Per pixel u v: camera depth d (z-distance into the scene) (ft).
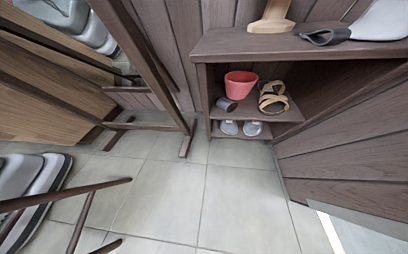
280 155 1.589
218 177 1.551
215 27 1.041
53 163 1.588
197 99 2.088
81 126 1.872
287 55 0.490
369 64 0.617
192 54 0.529
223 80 1.613
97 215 1.343
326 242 1.085
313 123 1.086
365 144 0.697
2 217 1.116
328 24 0.818
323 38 0.530
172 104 1.070
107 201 1.437
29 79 1.327
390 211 0.578
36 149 2.089
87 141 2.030
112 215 1.334
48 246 1.187
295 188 1.251
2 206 0.647
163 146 1.955
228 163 1.677
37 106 1.401
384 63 0.561
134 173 1.663
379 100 0.652
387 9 0.412
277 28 0.704
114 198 1.455
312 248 1.065
